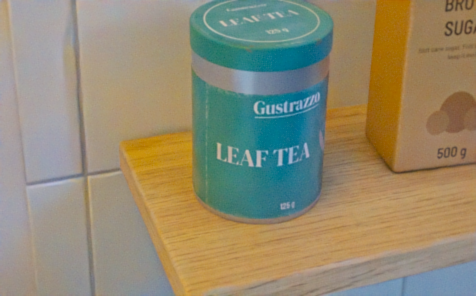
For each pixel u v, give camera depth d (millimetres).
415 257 560
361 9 704
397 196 607
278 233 565
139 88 665
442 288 870
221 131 552
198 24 550
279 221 575
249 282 522
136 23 642
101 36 637
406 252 555
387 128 634
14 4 605
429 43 593
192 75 566
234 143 550
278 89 533
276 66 525
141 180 619
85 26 630
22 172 666
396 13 600
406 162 630
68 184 677
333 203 598
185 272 528
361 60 725
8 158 657
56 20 620
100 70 648
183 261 537
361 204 598
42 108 644
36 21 616
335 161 648
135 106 670
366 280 553
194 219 577
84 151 673
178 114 686
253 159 552
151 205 591
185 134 679
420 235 567
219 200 574
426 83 606
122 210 704
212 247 551
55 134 656
